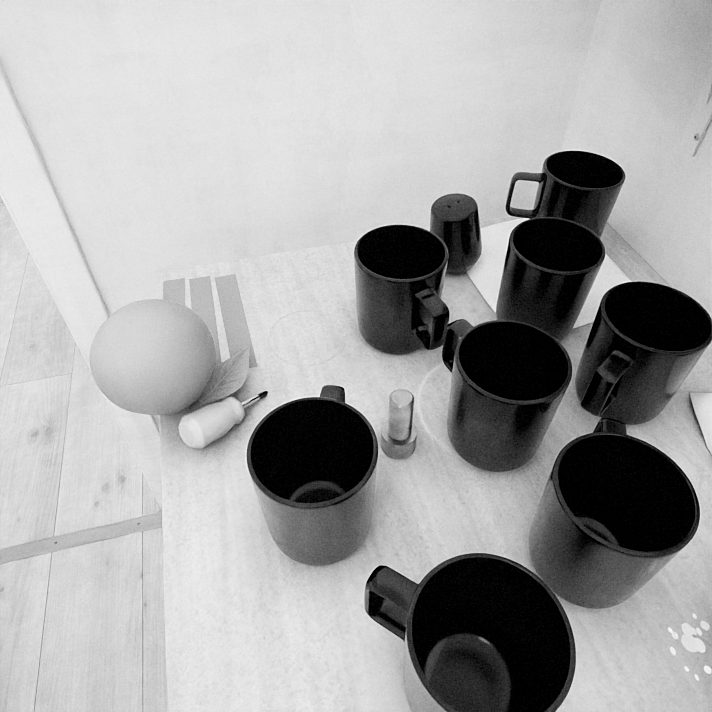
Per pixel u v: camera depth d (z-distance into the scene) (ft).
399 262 1.891
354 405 1.726
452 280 2.131
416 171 2.612
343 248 2.271
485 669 1.208
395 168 2.573
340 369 1.827
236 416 1.627
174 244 2.559
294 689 1.205
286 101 2.240
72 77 1.994
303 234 2.697
